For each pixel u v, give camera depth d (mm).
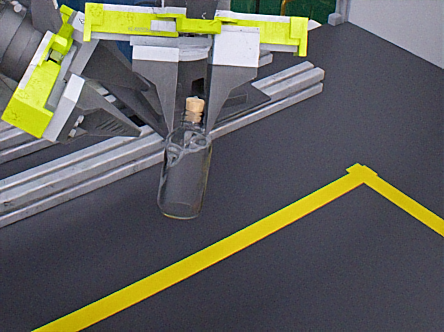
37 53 560
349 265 790
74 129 545
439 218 854
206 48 989
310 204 889
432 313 718
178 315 732
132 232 849
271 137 1023
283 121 1059
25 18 576
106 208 889
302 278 775
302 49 587
